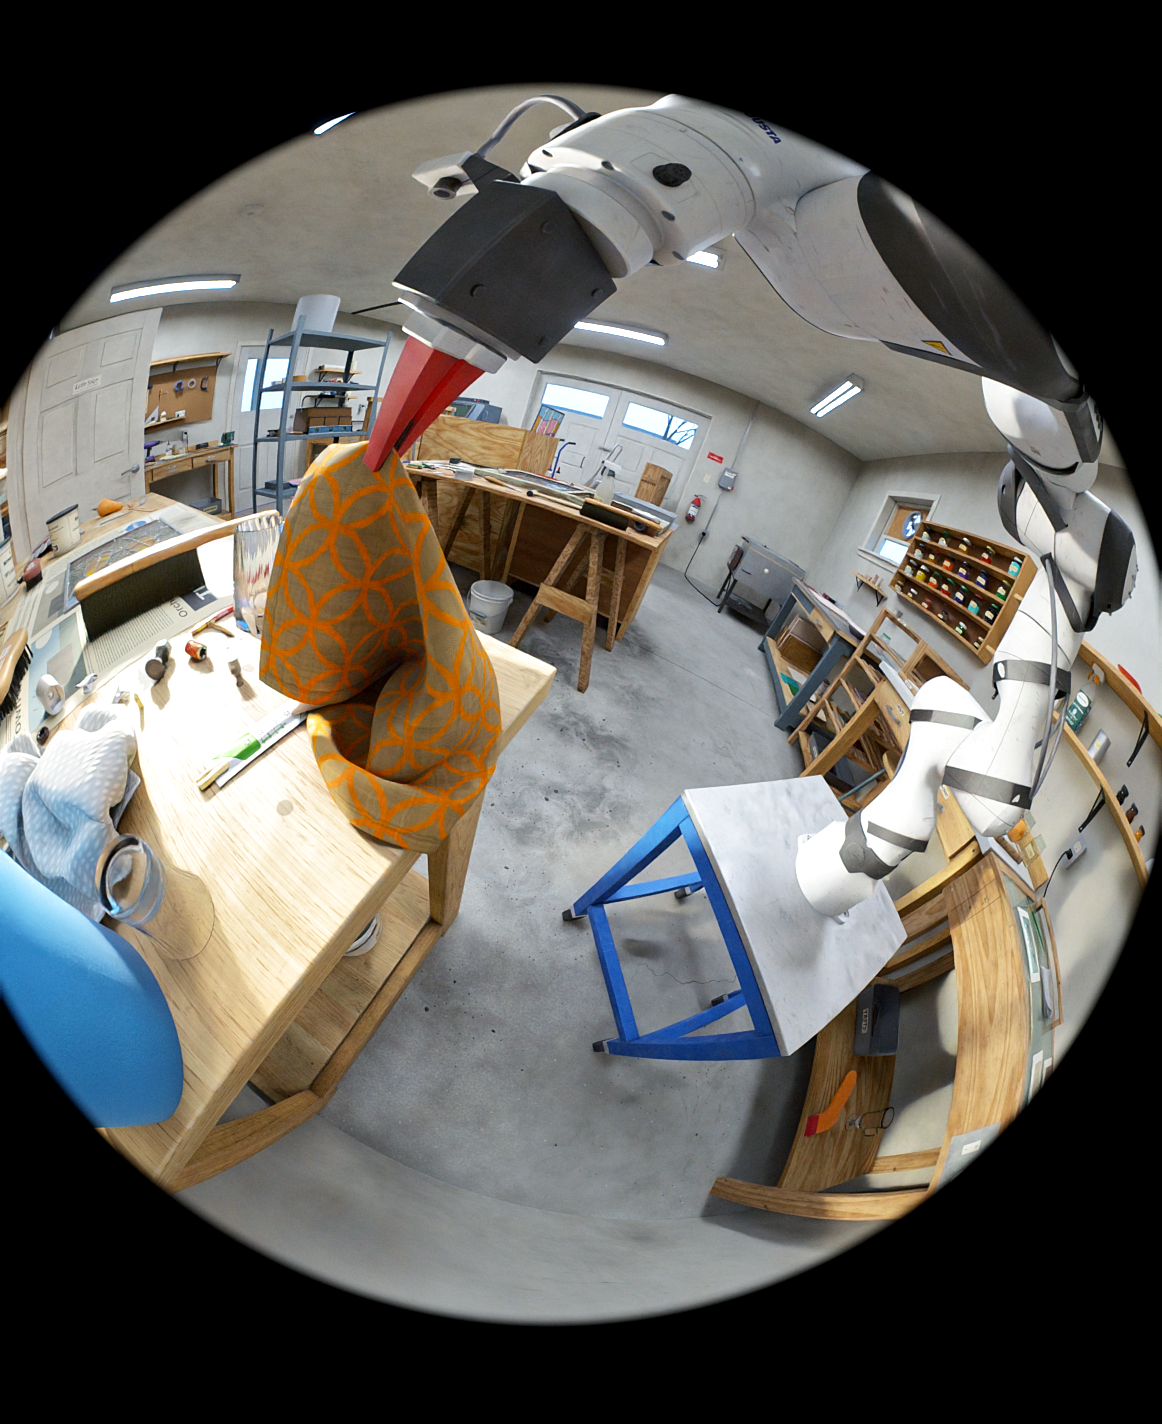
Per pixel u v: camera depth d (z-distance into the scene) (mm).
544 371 3565
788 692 2225
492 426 1838
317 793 202
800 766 1892
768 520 3603
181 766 168
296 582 170
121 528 394
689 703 2035
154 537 377
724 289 993
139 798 134
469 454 1997
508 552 2316
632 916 1015
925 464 1380
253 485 1688
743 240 52
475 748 248
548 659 1966
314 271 933
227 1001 88
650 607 3029
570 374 3450
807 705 2108
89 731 108
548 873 1070
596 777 1429
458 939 839
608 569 2012
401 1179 223
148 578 237
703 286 1052
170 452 1484
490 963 811
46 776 53
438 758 211
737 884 432
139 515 470
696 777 1580
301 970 122
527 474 1857
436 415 136
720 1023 753
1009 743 170
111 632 207
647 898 1075
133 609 230
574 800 1316
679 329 1855
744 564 3191
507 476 1529
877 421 1519
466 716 205
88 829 71
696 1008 793
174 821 141
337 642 196
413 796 199
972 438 672
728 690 2310
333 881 165
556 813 1252
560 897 1017
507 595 1999
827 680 2411
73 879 53
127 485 788
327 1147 218
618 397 3533
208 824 153
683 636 2762
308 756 219
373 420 2018
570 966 854
